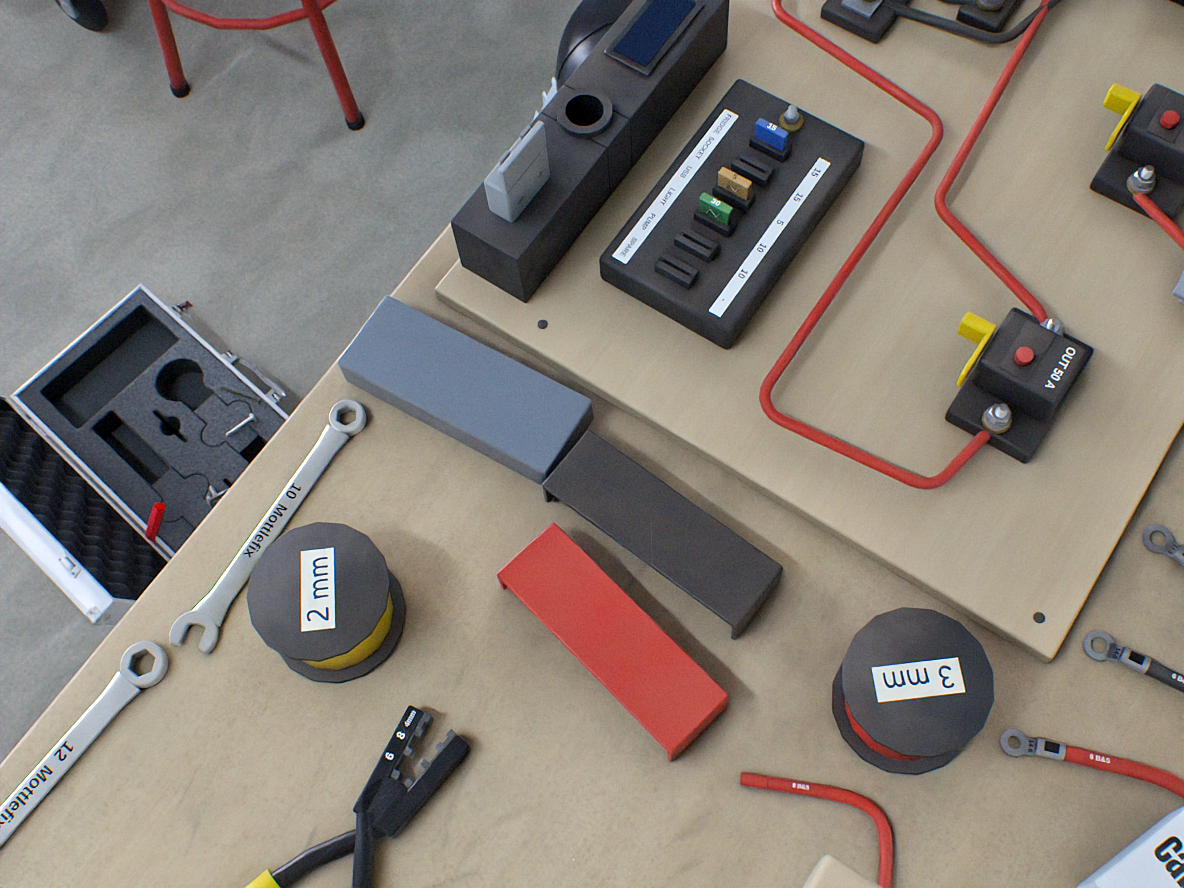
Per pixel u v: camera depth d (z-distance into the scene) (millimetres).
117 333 1743
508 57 1953
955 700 599
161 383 1713
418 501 698
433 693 656
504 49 1959
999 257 729
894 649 610
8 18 2024
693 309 699
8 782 648
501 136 1896
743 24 802
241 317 1794
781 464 685
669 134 771
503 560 683
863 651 610
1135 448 680
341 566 638
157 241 1849
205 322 1793
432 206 1853
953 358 705
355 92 1939
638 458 703
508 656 662
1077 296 717
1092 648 651
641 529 663
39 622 1631
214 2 2020
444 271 754
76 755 647
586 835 626
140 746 652
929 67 783
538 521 691
